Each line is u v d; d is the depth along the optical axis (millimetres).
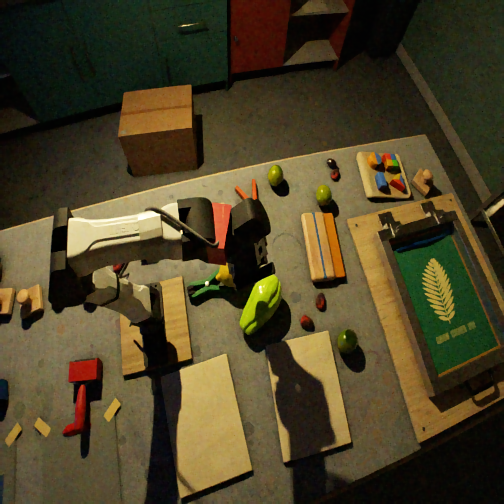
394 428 739
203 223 455
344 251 926
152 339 782
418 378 777
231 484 682
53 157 2115
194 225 450
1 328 789
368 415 750
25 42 1634
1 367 749
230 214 493
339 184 1021
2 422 699
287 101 2406
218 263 496
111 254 424
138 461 690
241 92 2423
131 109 1832
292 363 784
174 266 885
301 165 1044
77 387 745
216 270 865
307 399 751
